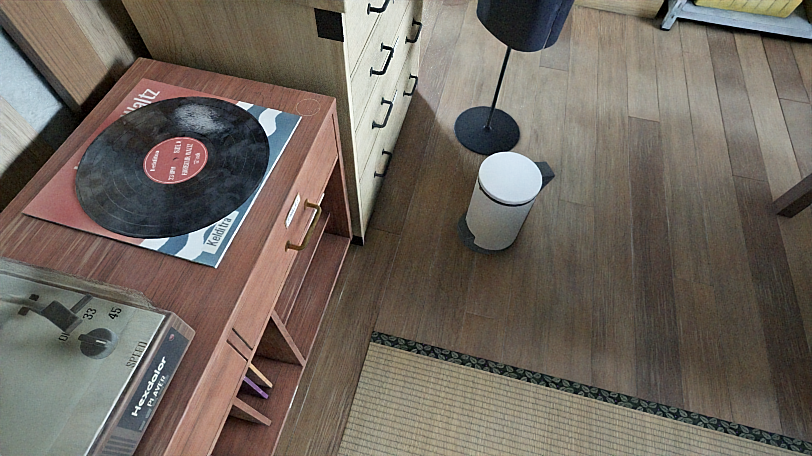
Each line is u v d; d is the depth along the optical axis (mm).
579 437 1106
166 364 524
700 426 1131
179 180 704
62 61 754
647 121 1705
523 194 1153
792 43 1997
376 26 952
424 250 1370
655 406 1152
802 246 1434
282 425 991
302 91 832
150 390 504
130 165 716
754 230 1460
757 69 1894
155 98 799
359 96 937
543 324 1260
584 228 1437
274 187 714
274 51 807
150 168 714
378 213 1435
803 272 1384
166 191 692
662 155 1618
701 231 1449
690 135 1675
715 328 1276
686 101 1773
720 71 1878
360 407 1121
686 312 1298
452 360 1192
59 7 729
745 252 1414
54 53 738
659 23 2041
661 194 1522
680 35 1999
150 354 491
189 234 656
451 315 1263
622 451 1094
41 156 797
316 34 755
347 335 1221
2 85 709
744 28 2044
